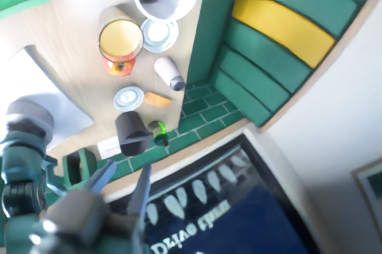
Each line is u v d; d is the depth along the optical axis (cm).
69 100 25.3
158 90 43.4
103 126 41.3
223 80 86.6
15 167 11.9
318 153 55.7
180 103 56.7
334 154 46.9
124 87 34.6
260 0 41.9
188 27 29.7
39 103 19.9
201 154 69.1
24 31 9.8
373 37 17.2
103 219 6.9
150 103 44.3
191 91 93.2
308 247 49.8
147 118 52.4
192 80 92.6
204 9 51.3
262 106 72.8
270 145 80.4
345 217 40.2
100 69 26.2
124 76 31.8
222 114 86.2
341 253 37.6
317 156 56.5
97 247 5.2
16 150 13.1
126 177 54.1
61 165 41.2
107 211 7.7
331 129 46.4
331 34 28.8
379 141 24.7
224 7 54.7
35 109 18.5
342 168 43.2
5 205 7.7
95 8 15.7
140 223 9.0
